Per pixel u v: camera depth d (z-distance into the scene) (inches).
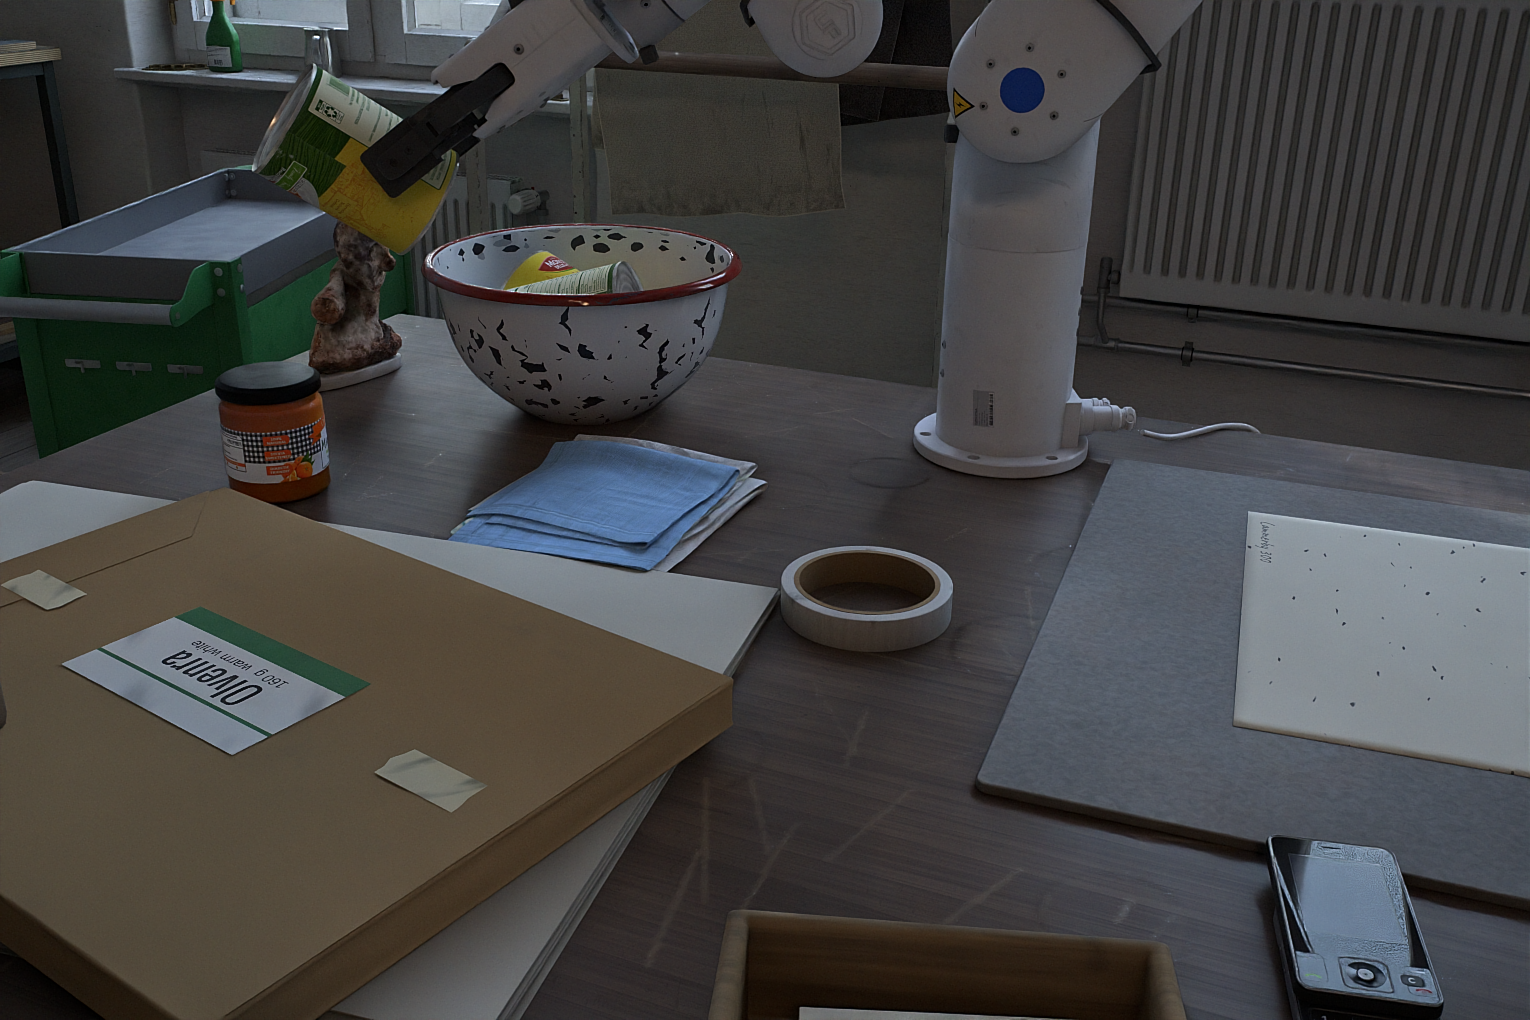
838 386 46.91
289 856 21.67
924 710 28.39
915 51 104.92
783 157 102.87
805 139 102.04
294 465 36.94
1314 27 101.32
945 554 35.11
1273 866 23.01
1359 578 33.60
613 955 21.74
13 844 21.84
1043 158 34.76
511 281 44.18
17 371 160.62
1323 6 100.37
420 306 139.15
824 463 40.58
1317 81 102.18
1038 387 39.36
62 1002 20.66
